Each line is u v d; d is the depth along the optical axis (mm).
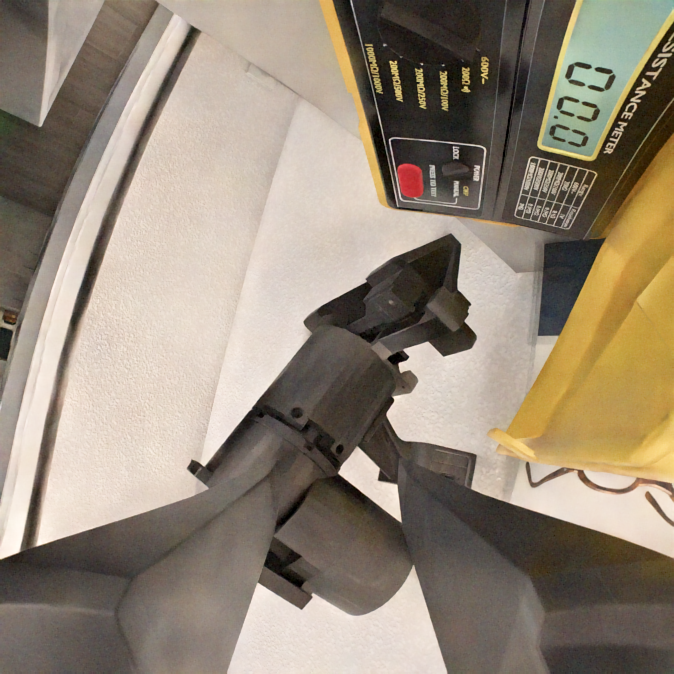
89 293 776
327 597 211
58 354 708
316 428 222
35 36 264
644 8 109
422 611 454
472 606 65
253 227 984
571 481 313
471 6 121
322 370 228
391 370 240
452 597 74
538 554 54
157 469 829
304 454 211
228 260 943
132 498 790
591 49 124
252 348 867
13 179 2606
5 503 657
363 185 764
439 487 92
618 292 217
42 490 712
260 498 101
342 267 740
